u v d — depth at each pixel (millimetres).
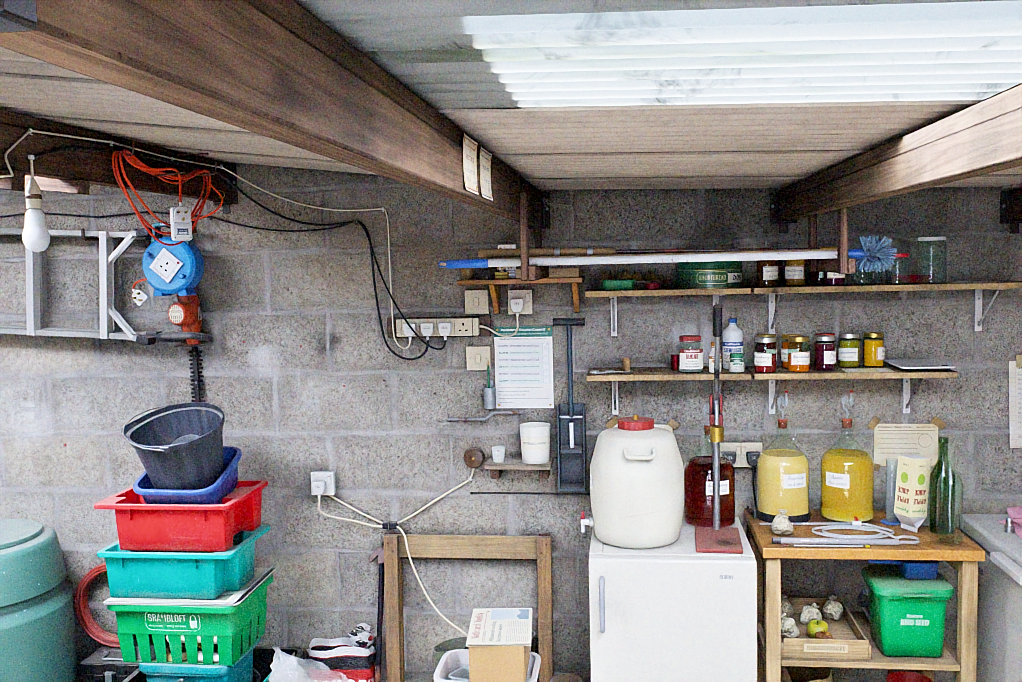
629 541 2864
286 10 818
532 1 885
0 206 3516
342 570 3473
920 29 984
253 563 3293
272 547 3499
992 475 3163
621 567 2791
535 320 3306
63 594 3354
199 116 1994
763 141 1929
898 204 3125
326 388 3421
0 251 3531
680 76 1235
